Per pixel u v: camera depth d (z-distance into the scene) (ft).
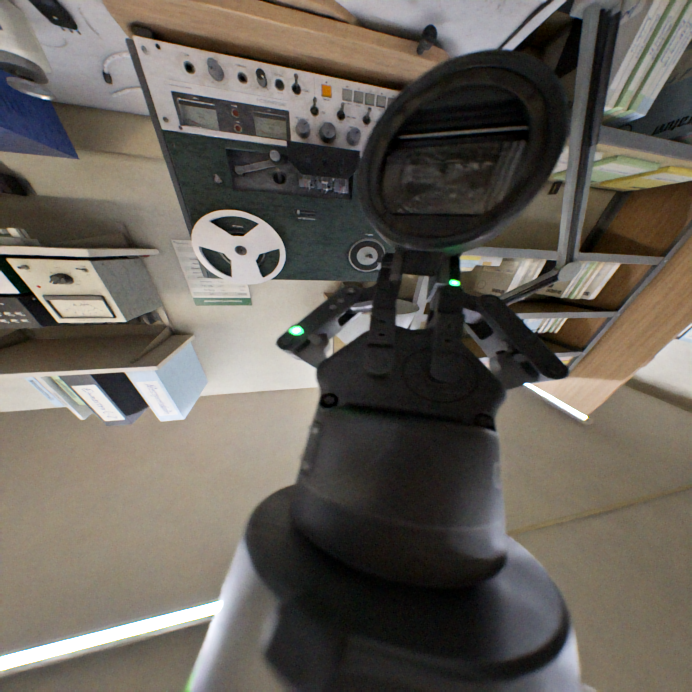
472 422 0.289
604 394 3.569
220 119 1.197
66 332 2.851
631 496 4.202
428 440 0.209
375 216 0.340
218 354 3.468
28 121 1.468
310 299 3.220
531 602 0.180
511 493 4.155
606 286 3.449
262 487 4.058
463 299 0.368
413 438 0.210
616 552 3.376
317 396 6.652
